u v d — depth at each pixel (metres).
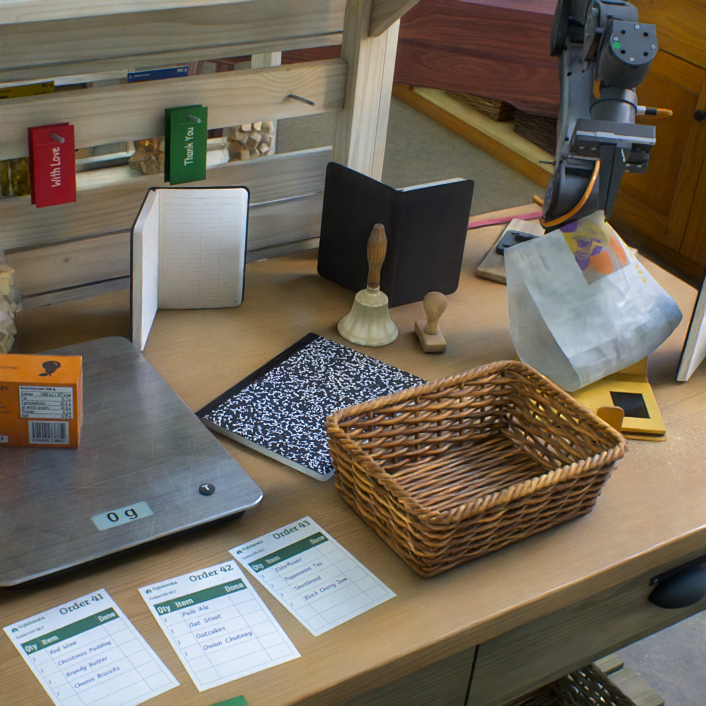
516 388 1.497
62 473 1.342
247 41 1.704
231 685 1.152
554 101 3.187
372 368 1.613
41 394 1.340
